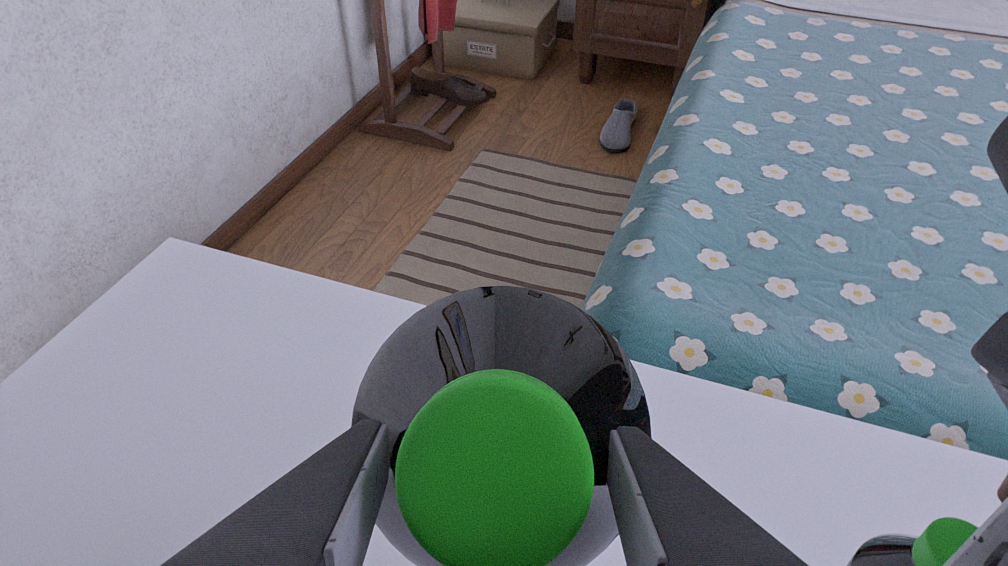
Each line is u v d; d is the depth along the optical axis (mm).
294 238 1921
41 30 1267
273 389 619
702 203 1081
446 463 103
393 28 2453
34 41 1260
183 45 1585
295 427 590
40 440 578
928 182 1141
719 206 1083
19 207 1308
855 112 1310
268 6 1820
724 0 2594
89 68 1376
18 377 627
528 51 2551
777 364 834
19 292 1350
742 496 545
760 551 90
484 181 2119
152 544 513
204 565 83
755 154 1200
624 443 124
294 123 2045
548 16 2594
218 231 1831
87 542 513
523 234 1933
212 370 635
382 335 668
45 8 1264
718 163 1165
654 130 2359
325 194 2074
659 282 936
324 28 2072
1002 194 1118
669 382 628
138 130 1523
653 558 92
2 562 502
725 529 95
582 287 1771
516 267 1831
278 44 1894
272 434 584
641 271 953
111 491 544
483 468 103
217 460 565
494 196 2064
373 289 1773
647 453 119
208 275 729
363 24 2266
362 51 2299
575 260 1853
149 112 1540
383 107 2242
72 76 1346
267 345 658
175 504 536
